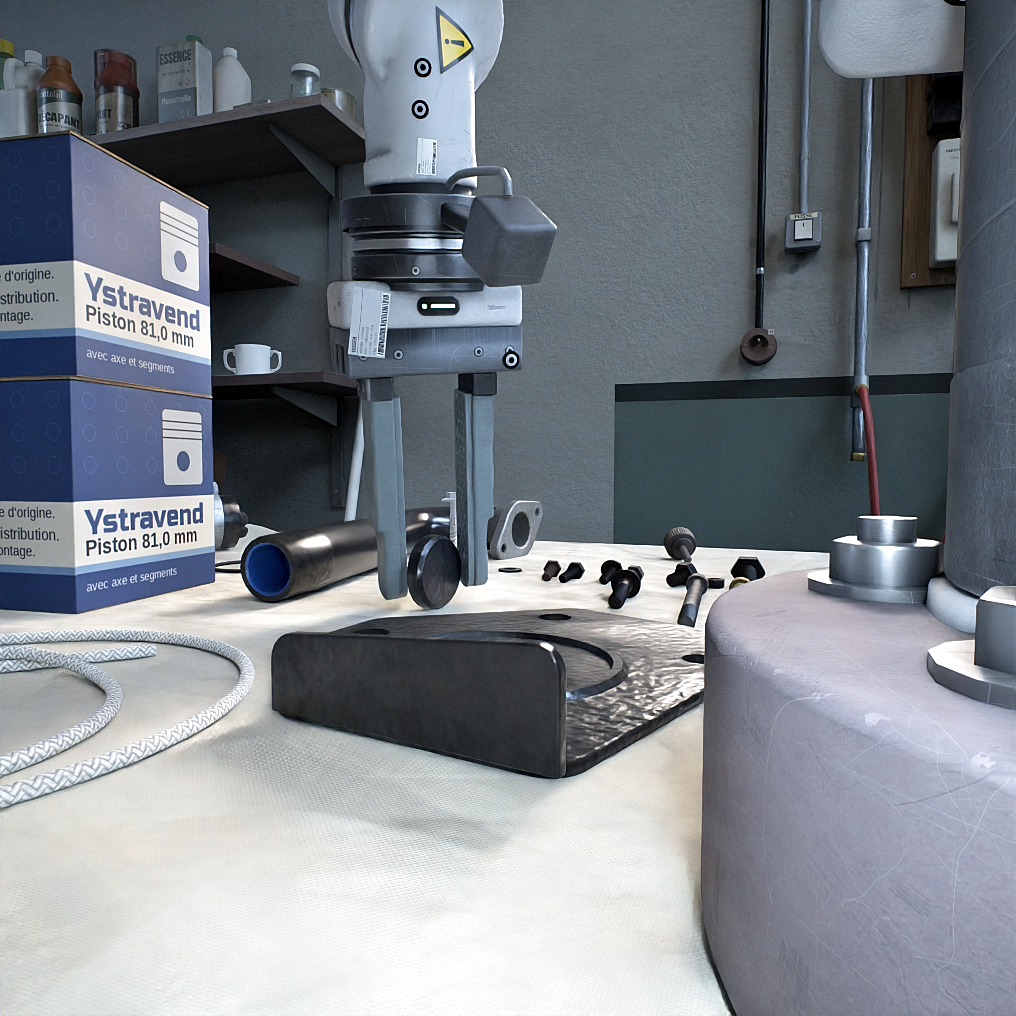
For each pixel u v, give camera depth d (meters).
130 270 0.382
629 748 0.187
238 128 1.632
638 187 1.619
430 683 0.179
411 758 0.180
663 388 1.622
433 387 1.799
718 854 0.099
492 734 0.171
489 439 0.360
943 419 1.453
